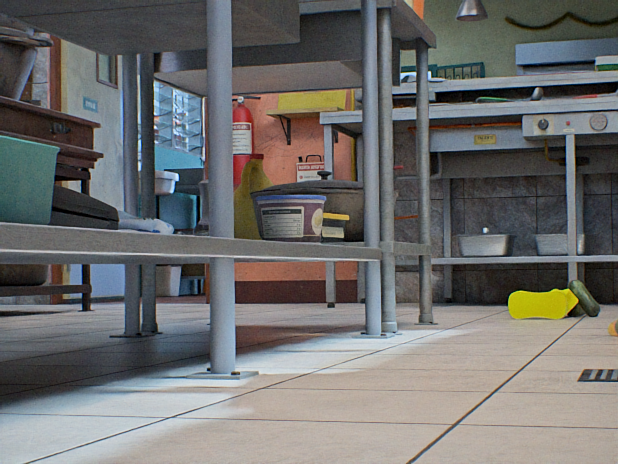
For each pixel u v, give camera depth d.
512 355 2.182
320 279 5.879
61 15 2.497
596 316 3.866
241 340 2.778
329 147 5.162
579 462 0.974
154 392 1.593
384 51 2.947
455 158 5.513
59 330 3.396
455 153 5.428
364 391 1.569
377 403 1.426
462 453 1.030
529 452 1.031
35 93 6.351
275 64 3.074
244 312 4.700
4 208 1.247
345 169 5.854
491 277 5.640
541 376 1.752
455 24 10.911
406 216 5.649
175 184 8.345
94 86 6.713
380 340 2.704
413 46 3.504
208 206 1.900
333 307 5.152
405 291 5.756
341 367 1.963
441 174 5.351
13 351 2.488
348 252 2.524
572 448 1.050
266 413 1.340
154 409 1.394
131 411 1.377
